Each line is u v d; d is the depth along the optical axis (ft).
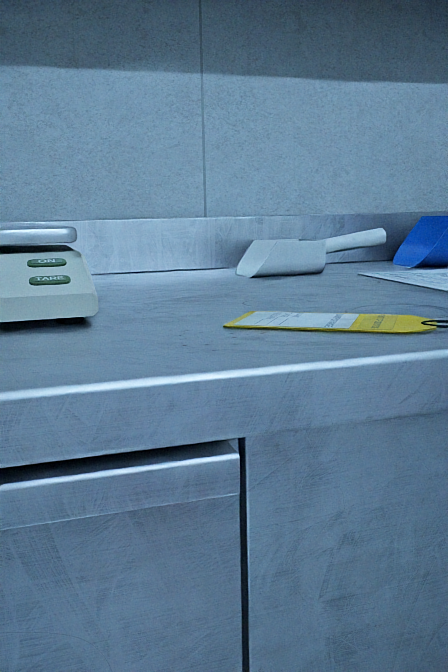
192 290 2.395
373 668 1.477
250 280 2.707
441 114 3.628
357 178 3.540
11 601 1.203
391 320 1.597
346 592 1.422
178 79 3.176
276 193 3.417
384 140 3.551
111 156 3.141
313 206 3.490
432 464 1.435
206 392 1.145
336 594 1.415
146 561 1.270
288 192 3.436
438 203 3.713
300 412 1.207
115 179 3.164
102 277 2.992
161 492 1.151
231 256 3.324
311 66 3.363
